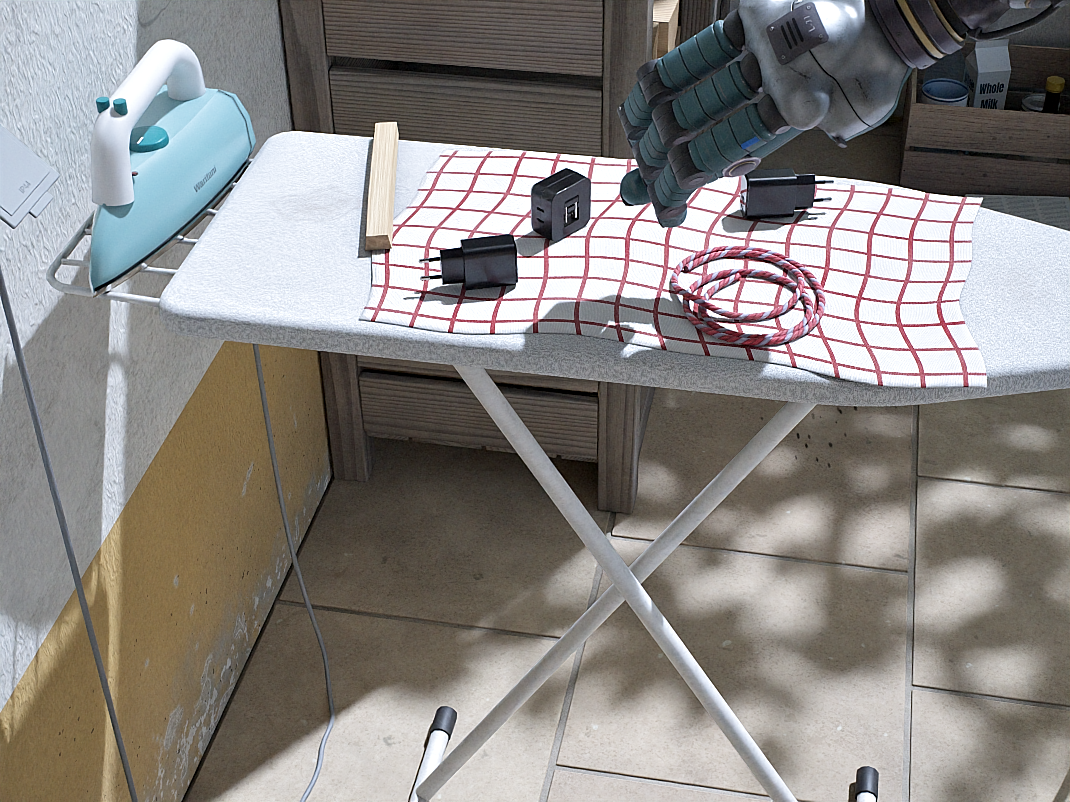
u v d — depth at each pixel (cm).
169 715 200.9
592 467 260.3
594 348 136.2
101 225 145.7
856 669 225.2
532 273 145.2
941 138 317.2
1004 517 249.7
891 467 259.4
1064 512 250.4
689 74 126.5
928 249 147.5
